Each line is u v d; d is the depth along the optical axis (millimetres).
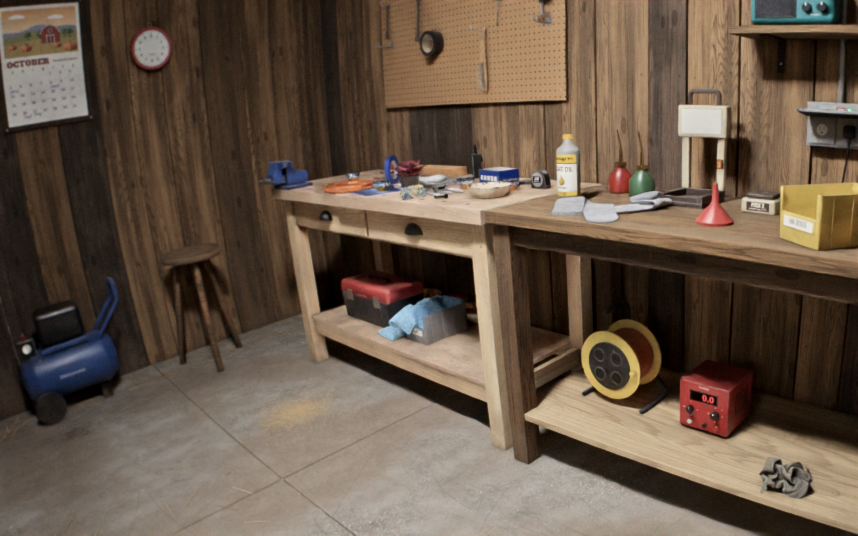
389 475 2009
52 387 2113
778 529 1781
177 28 2549
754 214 1753
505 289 1909
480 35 2392
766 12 1690
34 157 2090
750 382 1974
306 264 2727
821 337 2032
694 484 2008
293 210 2616
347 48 2973
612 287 2350
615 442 1882
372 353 2563
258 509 1769
